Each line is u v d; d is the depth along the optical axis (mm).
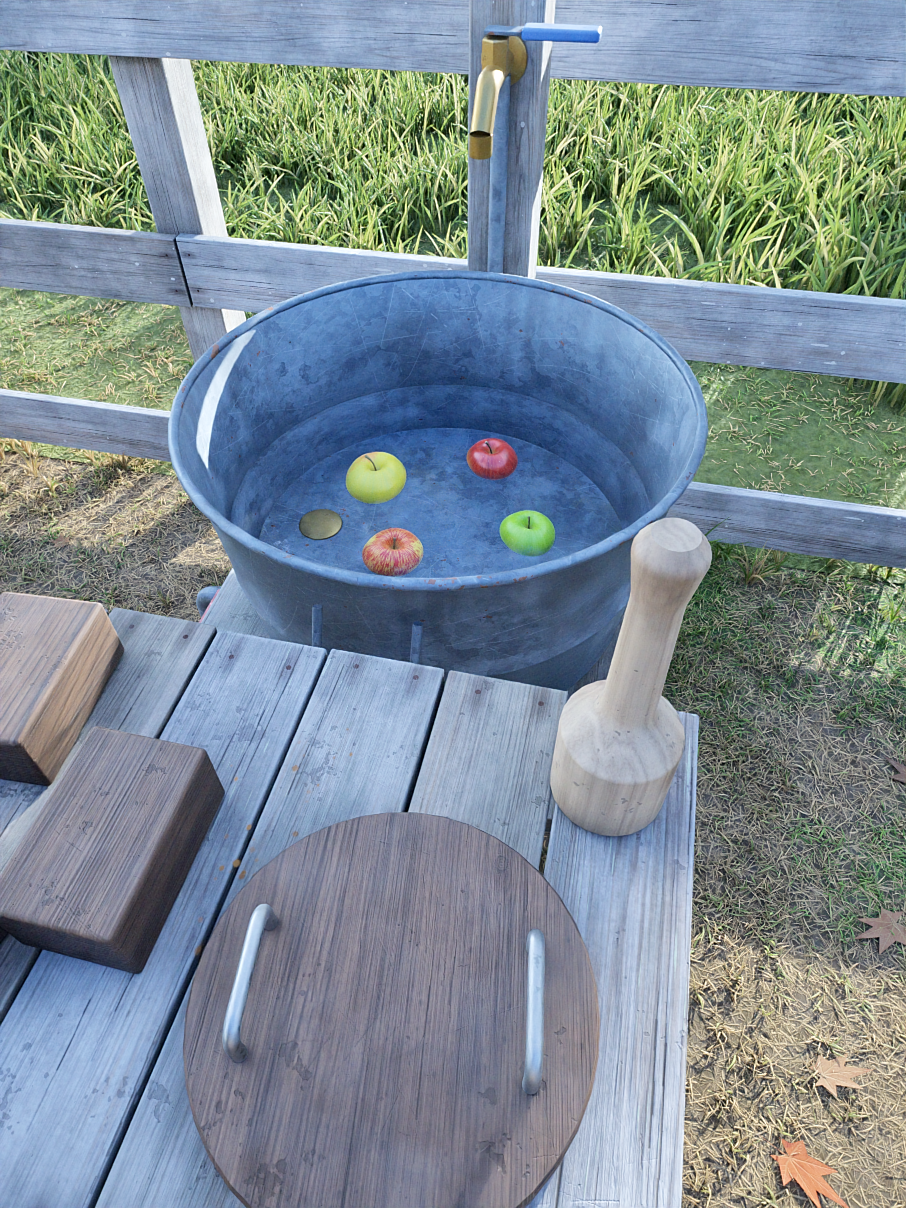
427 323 1122
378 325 1111
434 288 1089
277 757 588
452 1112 407
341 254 1481
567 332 1068
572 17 1134
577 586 773
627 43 1141
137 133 1428
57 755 576
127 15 1268
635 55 1149
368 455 1027
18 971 491
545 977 449
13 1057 460
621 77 1173
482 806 559
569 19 1136
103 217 2972
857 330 1362
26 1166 425
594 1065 421
